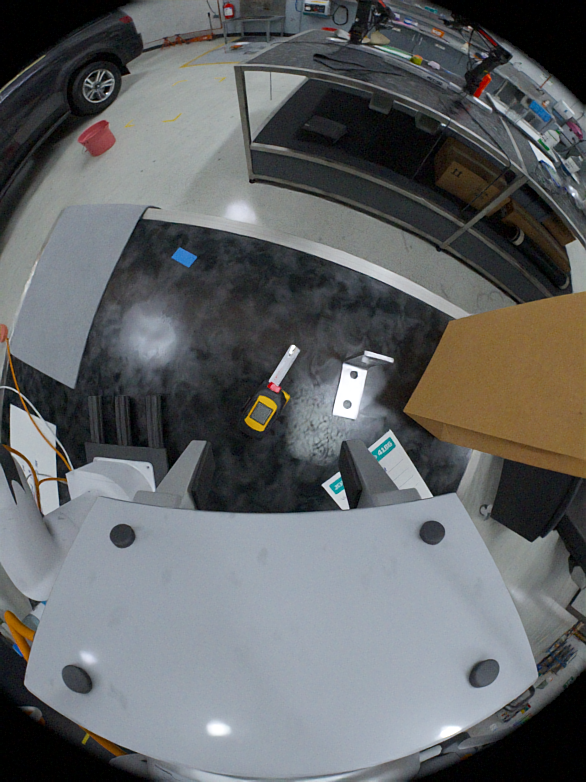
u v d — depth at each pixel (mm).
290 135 902
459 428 336
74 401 410
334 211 1228
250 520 52
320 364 415
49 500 410
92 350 409
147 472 379
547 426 147
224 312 412
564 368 146
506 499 1036
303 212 1226
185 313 411
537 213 857
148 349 411
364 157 908
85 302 404
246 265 412
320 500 418
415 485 419
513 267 972
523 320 229
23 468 408
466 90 359
